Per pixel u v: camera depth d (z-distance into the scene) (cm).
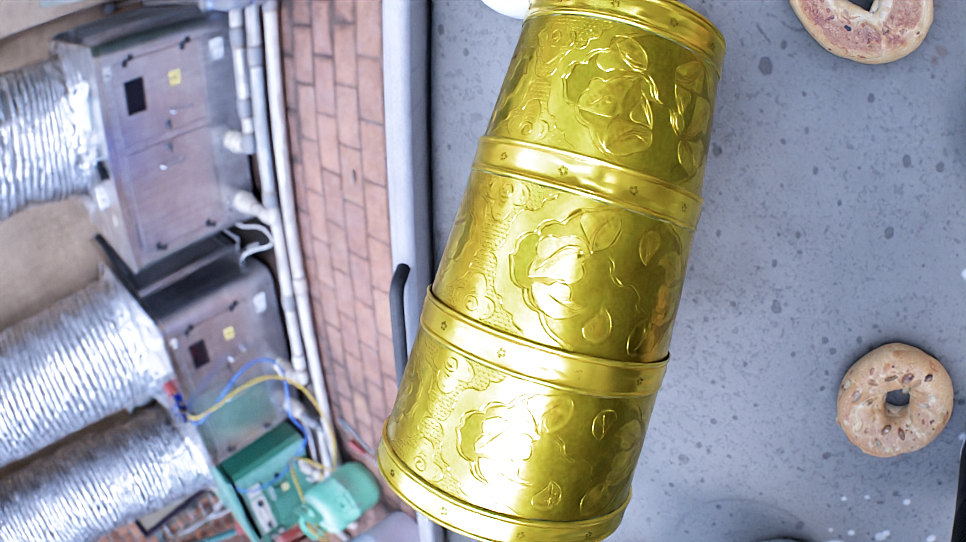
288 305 255.2
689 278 40.0
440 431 27.0
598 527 27.4
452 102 47.4
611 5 25.1
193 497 372.2
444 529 83.0
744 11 30.0
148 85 186.1
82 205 259.6
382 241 200.8
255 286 258.9
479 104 45.8
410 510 281.2
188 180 216.2
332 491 273.8
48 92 188.1
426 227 53.8
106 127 177.5
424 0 43.6
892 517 34.5
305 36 184.3
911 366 28.5
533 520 25.8
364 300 223.1
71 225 281.9
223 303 246.5
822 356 35.1
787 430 39.0
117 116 180.6
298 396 311.1
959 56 22.2
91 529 266.0
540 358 25.4
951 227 26.1
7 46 208.9
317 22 177.7
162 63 187.5
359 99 179.2
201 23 195.5
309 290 249.9
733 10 30.4
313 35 181.5
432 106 49.1
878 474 34.6
